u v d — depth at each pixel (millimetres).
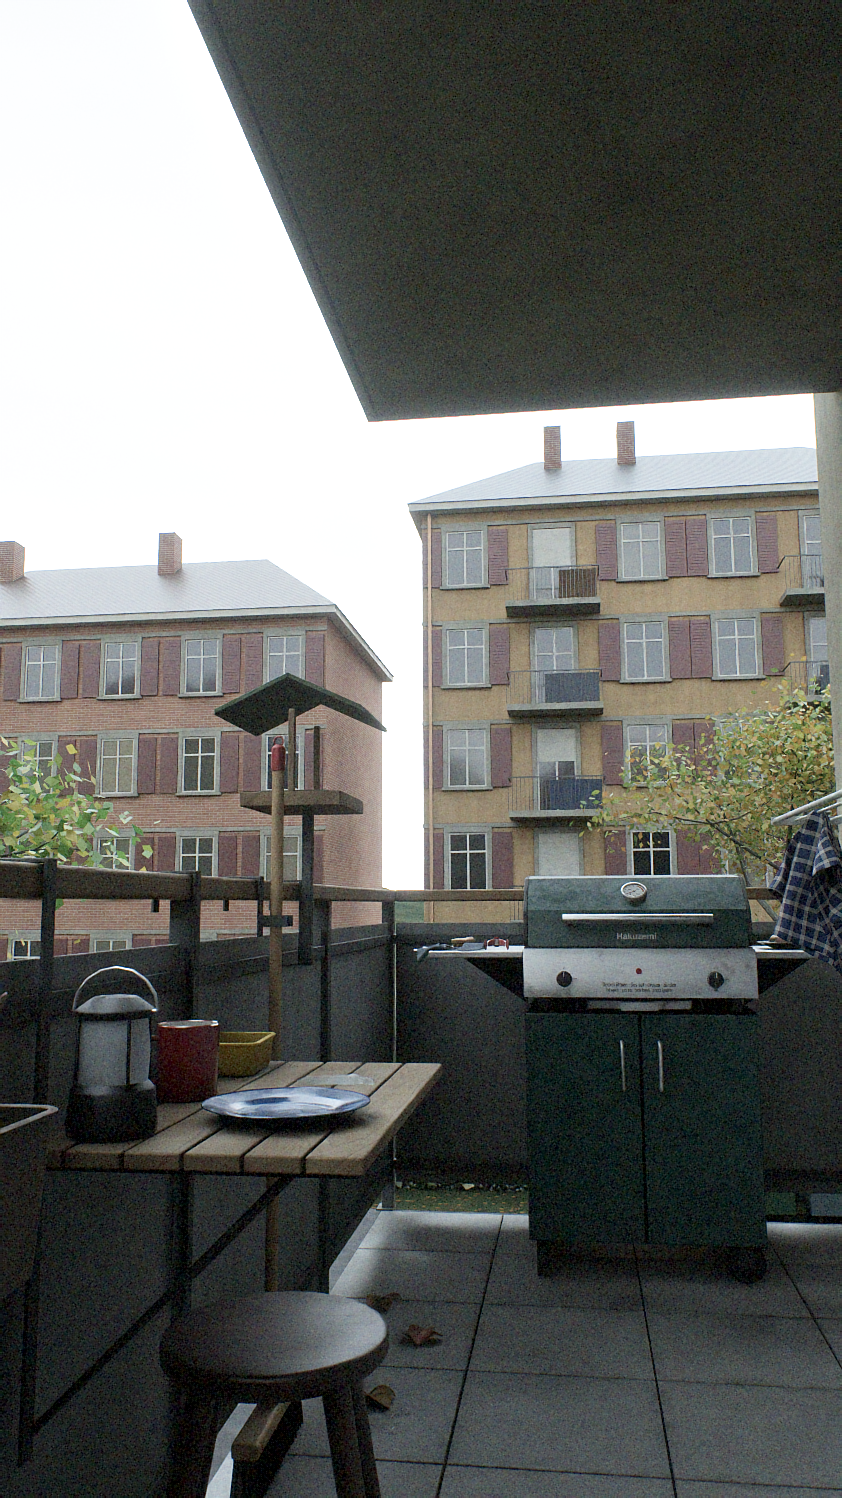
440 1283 2885
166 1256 1667
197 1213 1805
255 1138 1187
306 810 2432
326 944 2736
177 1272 1698
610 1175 2905
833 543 3903
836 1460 1959
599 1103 2934
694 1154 2884
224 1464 1957
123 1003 1205
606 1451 1996
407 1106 1380
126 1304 1517
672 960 2933
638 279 3114
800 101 2425
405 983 3674
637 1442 2029
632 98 2414
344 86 2374
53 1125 1320
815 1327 2573
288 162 2616
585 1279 2910
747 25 2215
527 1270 2984
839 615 3842
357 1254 3128
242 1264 2036
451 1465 1955
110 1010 1191
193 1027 1412
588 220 2844
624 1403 2187
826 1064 3460
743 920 2979
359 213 2810
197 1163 1115
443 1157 3578
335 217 2826
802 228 2883
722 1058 2908
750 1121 2876
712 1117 2891
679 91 2394
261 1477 1844
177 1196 1714
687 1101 2905
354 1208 3020
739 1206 2851
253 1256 2105
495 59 2300
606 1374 2322
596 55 2291
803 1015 3490
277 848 2103
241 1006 2068
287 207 2784
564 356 3550
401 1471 1929
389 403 3877
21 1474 1226
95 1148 1142
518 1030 3603
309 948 2388
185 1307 1699
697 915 2931
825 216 2833
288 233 2892
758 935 3535
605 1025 2960
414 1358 2409
